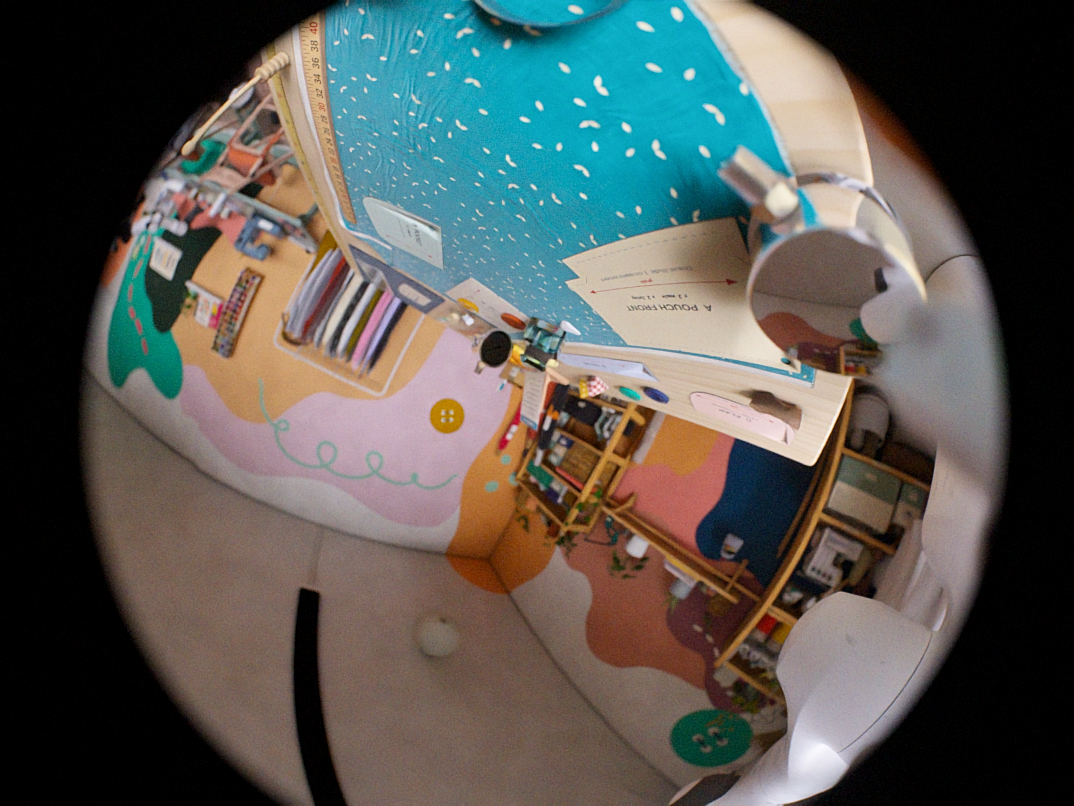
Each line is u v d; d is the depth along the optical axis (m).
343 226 0.311
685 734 0.709
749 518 1.265
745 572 1.133
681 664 1.090
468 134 0.107
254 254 0.742
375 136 0.106
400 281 0.603
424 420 2.146
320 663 0.699
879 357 0.051
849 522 0.727
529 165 0.128
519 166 0.132
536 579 2.337
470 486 2.578
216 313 0.814
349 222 0.306
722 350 0.232
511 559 2.709
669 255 0.159
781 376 0.197
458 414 2.303
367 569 1.733
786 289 0.073
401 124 0.095
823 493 0.758
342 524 1.913
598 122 0.077
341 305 1.186
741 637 0.757
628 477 2.098
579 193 0.141
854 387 0.812
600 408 2.389
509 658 1.597
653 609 1.452
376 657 1.015
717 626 1.083
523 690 1.298
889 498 0.471
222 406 1.035
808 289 0.063
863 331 0.052
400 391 1.964
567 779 0.540
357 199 0.224
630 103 0.058
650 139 0.076
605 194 0.133
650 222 0.139
